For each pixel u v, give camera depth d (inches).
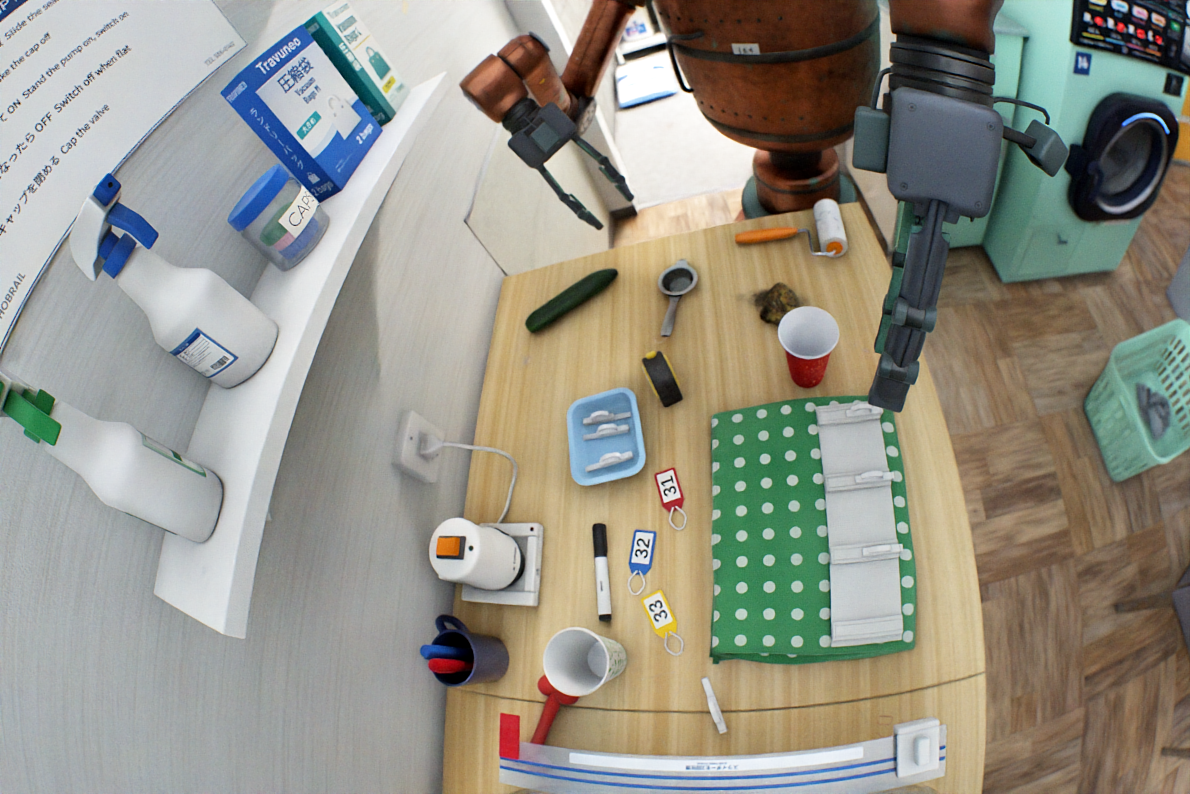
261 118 14.15
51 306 7.98
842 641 16.88
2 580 4.73
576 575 24.77
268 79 13.45
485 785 19.91
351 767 16.04
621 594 23.39
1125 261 40.55
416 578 24.60
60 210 7.83
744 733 17.70
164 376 12.71
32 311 7.20
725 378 27.32
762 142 30.29
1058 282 45.63
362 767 16.63
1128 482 30.88
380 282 25.64
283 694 14.43
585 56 31.30
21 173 5.75
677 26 24.85
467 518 29.04
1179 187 36.41
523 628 24.21
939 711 14.48
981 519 39.29
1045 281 46.70
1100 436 34.18
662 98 100.23
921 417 21.66
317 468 19.66
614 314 32.77
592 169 73.24
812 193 35.82
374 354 24.59
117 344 10.76
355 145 18.67
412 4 29.27
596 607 23.49
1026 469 38.97
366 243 24.69
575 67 32.11
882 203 54.95
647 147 91.54
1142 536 27.12
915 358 9.74
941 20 5.34
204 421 13.55
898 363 9.86
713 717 17.89
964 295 51.60
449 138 34.18
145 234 8.56
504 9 47.72
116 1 7.15
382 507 23.33
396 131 19.40
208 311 10.91
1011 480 39.38
